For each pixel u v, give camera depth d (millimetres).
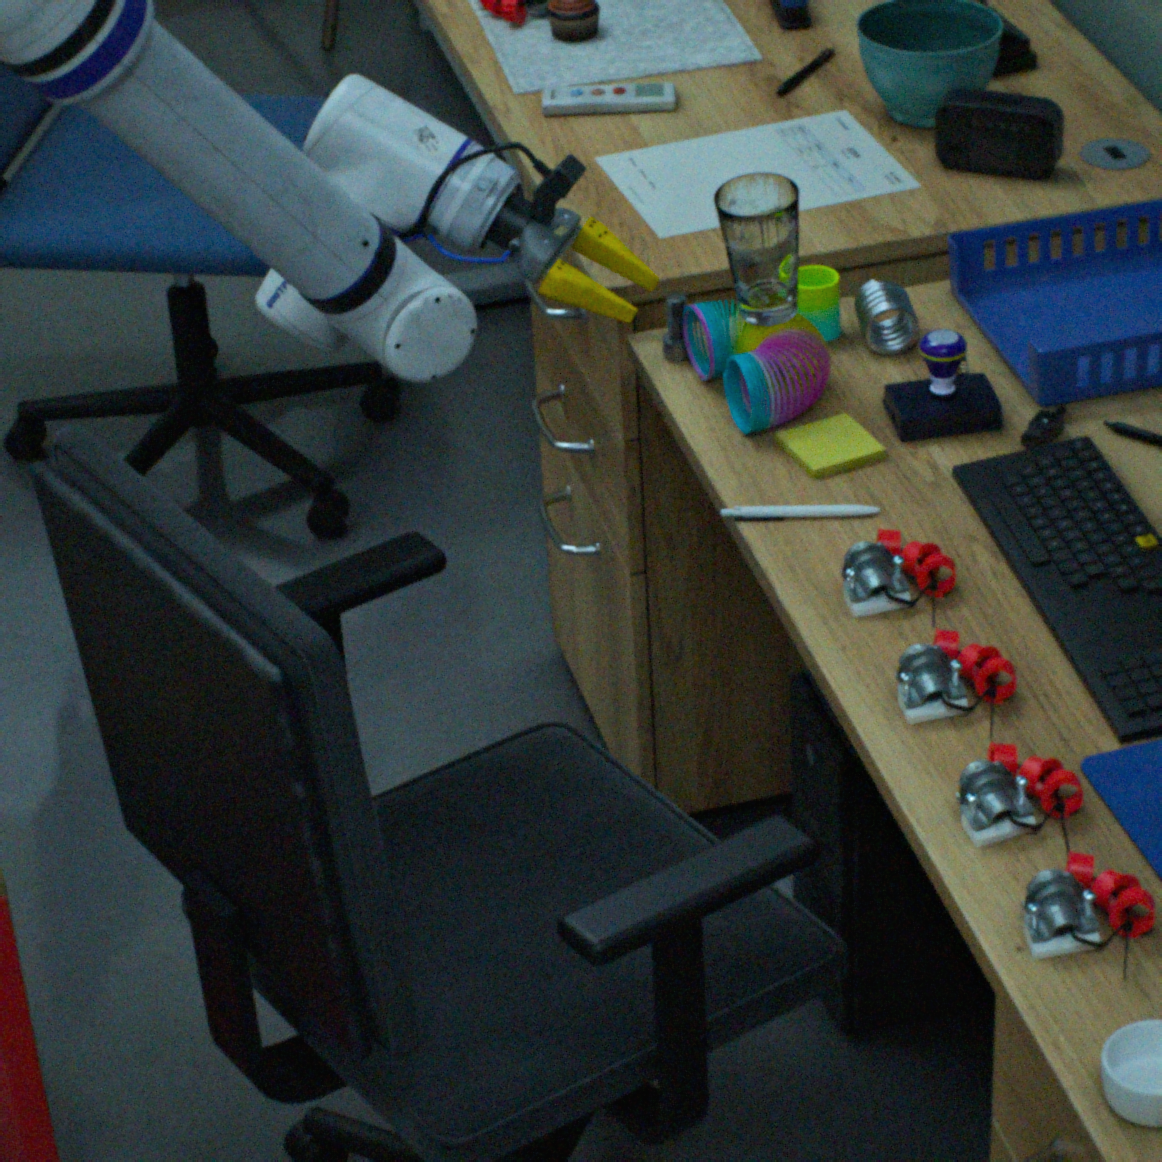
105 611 2701
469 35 3930
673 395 3191
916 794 2643
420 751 3966
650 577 3599
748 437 3118
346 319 3082
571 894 2988
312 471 4358
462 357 3136
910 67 3581
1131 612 2814
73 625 2796
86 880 3790
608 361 3495
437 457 4532
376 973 2617
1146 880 2534
